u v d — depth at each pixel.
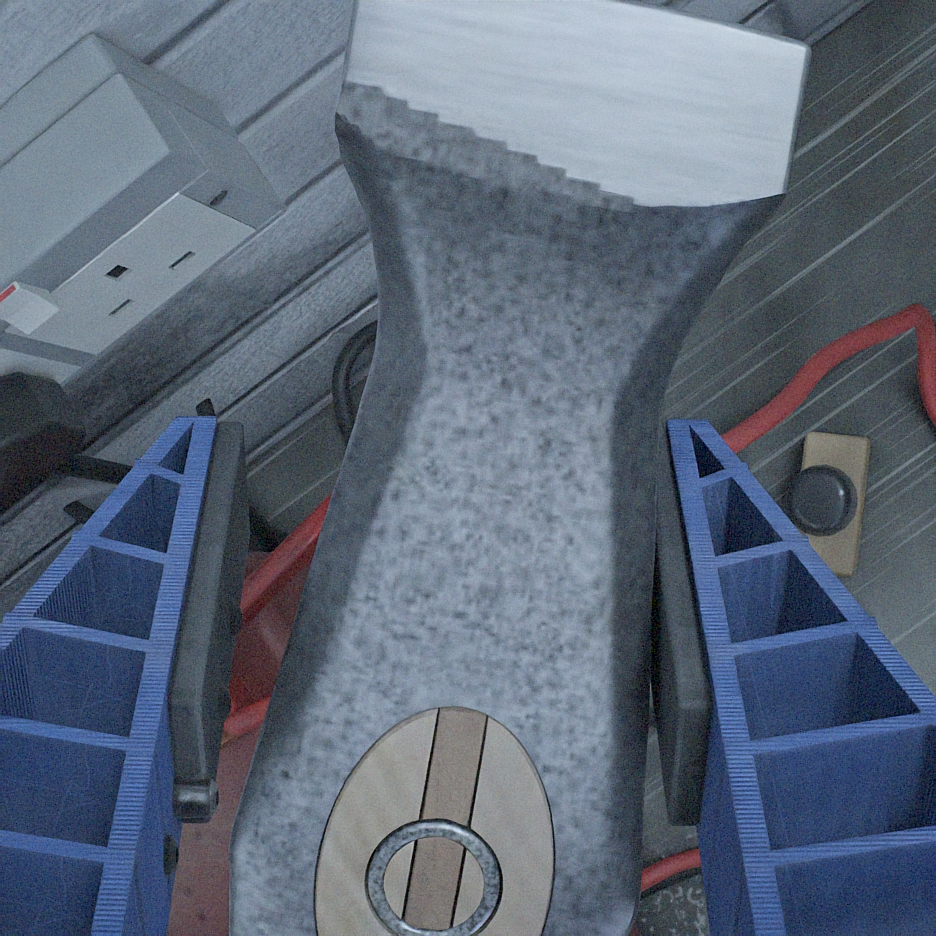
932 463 0.734
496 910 0.130
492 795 0.129
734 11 0.770
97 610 0.135
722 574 0.131
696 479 0.140
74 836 0.119
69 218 0.486
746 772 0.113
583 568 0.129
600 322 0.126
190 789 0.122
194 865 0.606
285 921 0.130
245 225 0.553
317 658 0.130
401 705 0.129
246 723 0.573
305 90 0.599
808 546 0.133
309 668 0.130
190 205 0.518
